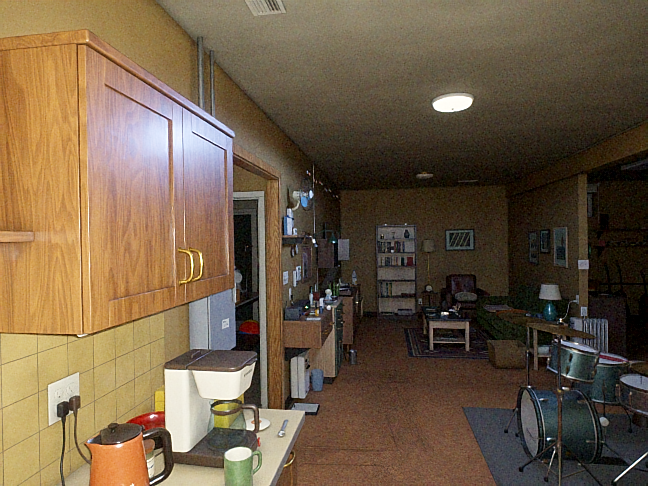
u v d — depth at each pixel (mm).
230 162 1686
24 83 898
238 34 2050
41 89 892
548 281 6095
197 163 1409
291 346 3752
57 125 887
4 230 910
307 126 3731
